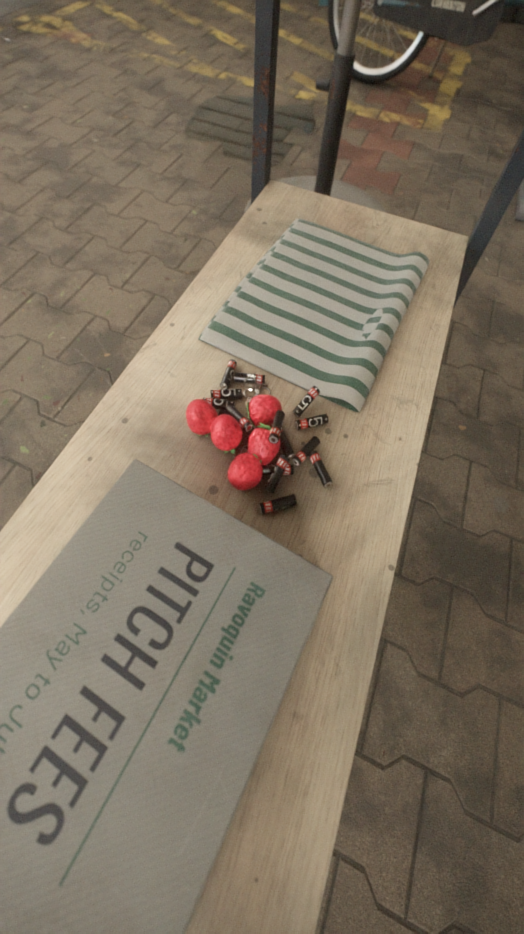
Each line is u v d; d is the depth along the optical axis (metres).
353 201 1.214
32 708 0.327
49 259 1.115
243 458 0.491
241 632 0.363
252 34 2.125
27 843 0.286
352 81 1.866
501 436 0.885
